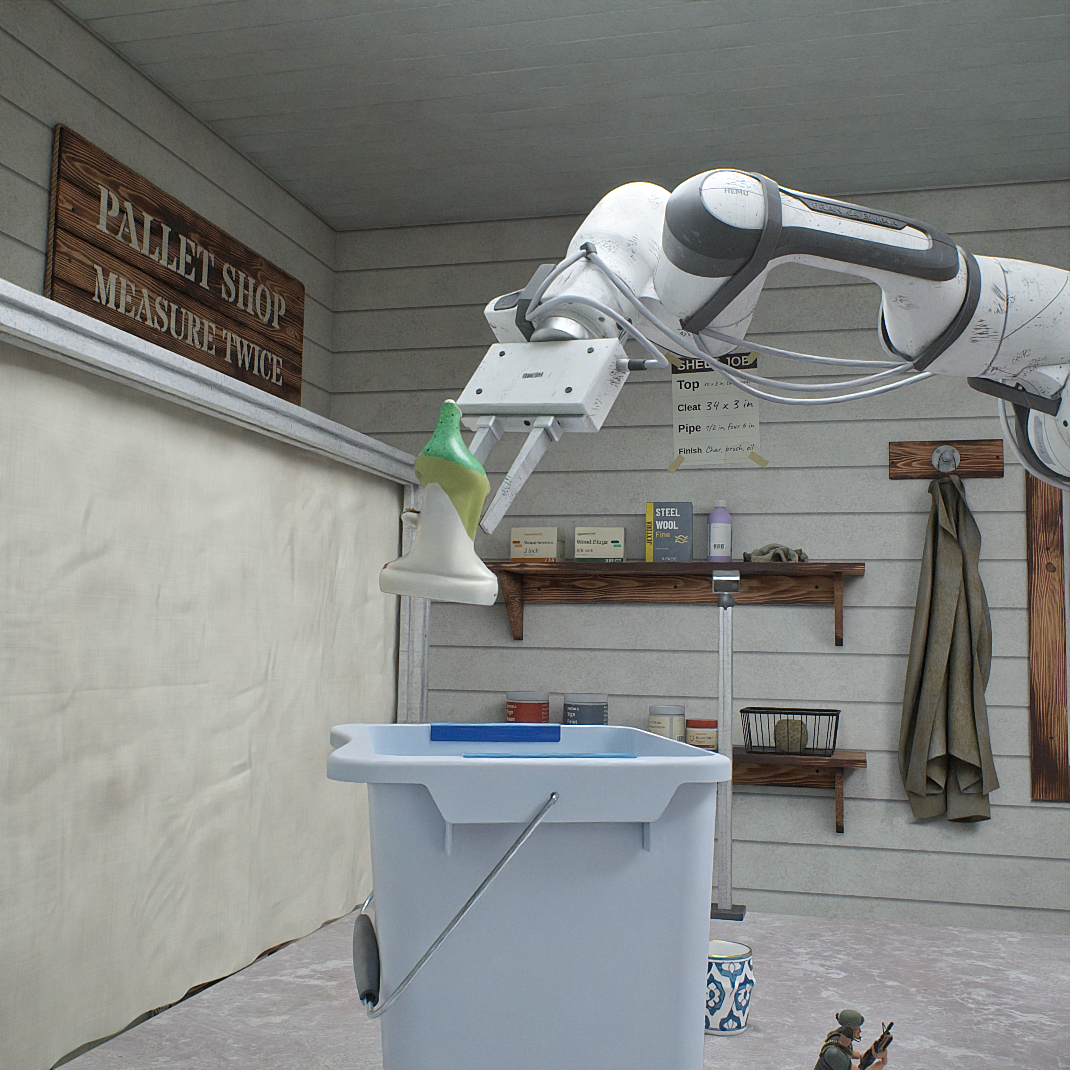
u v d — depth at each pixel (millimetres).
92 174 2247
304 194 3109
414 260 3299
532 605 3125
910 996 1448
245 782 1531
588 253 1046
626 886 822
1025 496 2856
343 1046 1235
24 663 1126
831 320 3007
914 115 2582
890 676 2891
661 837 827
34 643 1138
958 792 2770
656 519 2933
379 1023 1311
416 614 2033
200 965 1448
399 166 2913
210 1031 1274
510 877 810
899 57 2329
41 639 1148
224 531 1501
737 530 3014
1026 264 1094
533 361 1034
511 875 810
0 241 2027
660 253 1054
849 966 1579
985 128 2641
